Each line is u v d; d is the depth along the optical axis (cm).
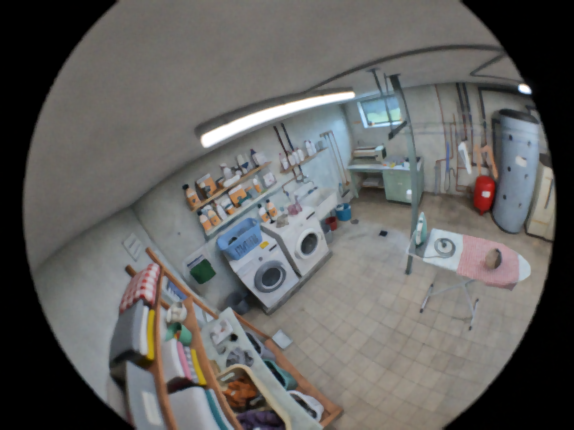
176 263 177.9
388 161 283.0
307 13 12.6
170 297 107.0
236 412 41.4
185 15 5.9
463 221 164.5
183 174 172.0
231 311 125.8
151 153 45.8
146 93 15.2
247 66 26.8
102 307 31.8
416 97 185.6
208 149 152.1
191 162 175.0
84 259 34.5
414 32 15.1
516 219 62.8
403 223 240.1
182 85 20.8
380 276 184.8
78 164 11.5
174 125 37.8
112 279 52.8
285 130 241.7
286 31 17.2
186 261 185.1
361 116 301.6
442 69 47.3
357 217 312.1
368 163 314.1
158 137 37.4
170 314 84.1
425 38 16.4
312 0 9.3
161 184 156.9
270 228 216.2
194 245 191.7
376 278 185.4
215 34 12.0
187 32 8.8
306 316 181.1
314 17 13.9
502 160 78.8
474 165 149.4
